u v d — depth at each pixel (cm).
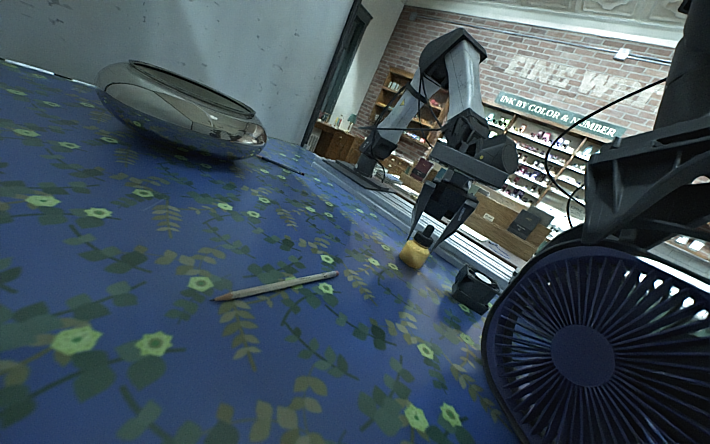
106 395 15.0
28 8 52.5
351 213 63.9
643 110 293.7
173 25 68.3
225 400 17.4
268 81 91.4
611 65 307.9
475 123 52.3
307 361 22.7
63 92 51.5
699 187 23.3
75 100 50.6
